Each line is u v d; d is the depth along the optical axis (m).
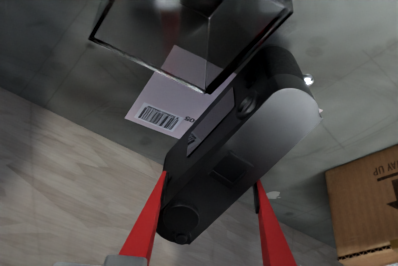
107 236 0.391
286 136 0.251
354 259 0.391
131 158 0.451
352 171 0.433
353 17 0.303
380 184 0.405
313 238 0.599
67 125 0.418
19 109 0.392
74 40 0.336
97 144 0.431
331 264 0.598
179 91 0.372
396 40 0.316
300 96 0.238
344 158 0.438
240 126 0.250
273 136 0.251
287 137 0.251
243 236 0.508
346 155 0.434
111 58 0.349
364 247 0.385
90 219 0.387
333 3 0.295
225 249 0.479
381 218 0.388
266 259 0.229
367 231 0.391
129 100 0.388
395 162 0.405
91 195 0.400
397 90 0.357
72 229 0.372
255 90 0.264
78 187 0.395
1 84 0.382
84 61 0.353
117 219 0.406
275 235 0.239
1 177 0.353
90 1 0.306
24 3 0.311
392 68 0.338
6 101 0.387
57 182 0.383
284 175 0.470
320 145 0.423
